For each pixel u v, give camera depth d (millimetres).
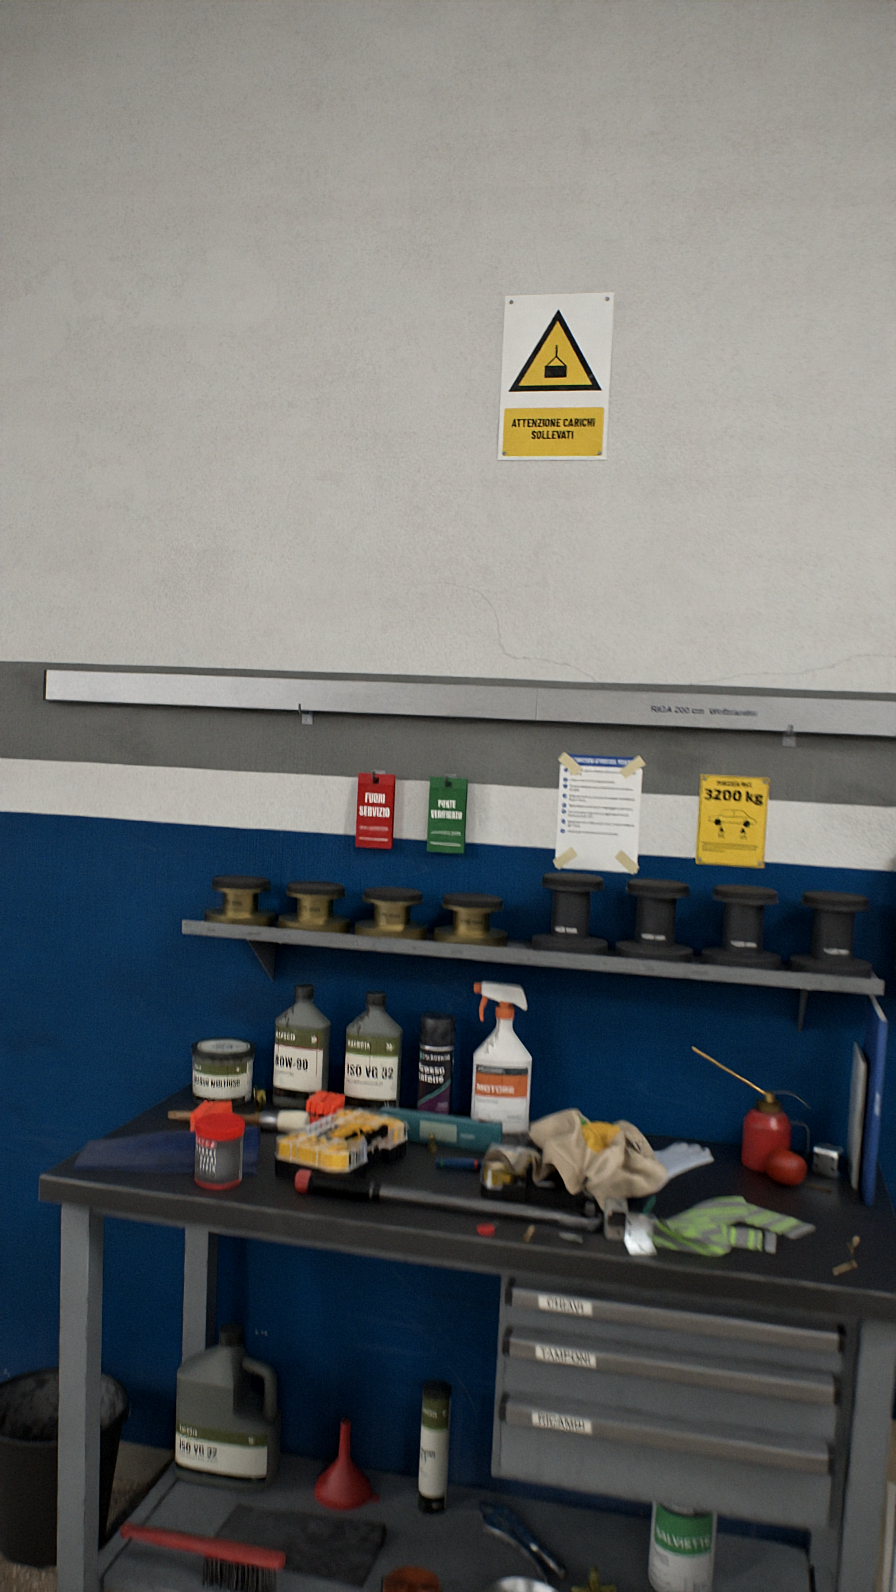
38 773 2572
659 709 2241
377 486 2372
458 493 2336
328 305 2375
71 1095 2595
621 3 2218
